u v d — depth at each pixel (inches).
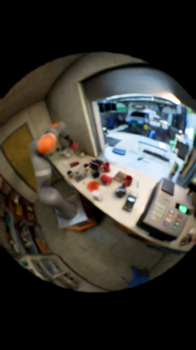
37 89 13.59
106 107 209.13
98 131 42.30
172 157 78.79
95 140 39.46
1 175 27.89
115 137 154.11
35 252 14.73
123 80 10.16
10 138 29.34
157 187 18.59
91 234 42.34
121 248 30.70
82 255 29.53
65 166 45.44
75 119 33.75
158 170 29.20
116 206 23.13
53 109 39.32
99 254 29.70
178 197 11.60
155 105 169.29
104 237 39.44
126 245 31.55
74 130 41.45
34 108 33.04
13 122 23.56
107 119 232.99
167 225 9.56
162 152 91.34
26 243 16.38
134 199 21.68
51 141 16.80
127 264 18.84
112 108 230.26
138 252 24.40
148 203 18.67
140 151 101.61
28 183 60.09
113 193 26.88
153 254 17.69
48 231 44.00
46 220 52.30
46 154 65.27
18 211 33.41
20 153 44.26
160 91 6.30
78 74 10.41
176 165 20.92
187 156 19.29
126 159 39.11
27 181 58.60
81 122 32.71
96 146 41.94
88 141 39.77
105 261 24.52
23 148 45.25
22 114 27.04
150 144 82.03
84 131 36.17
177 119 90.71
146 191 24.08
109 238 38.28
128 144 122.17
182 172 25.58
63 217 27.92
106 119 229.69
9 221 16.48
